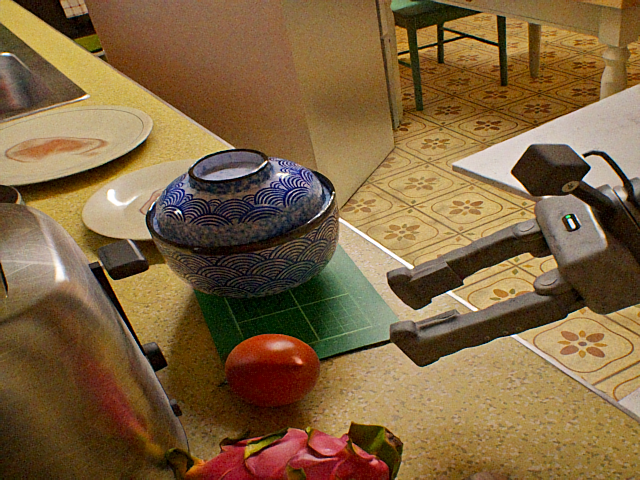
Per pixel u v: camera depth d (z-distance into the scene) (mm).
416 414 481
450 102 3000
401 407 488
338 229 589
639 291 386
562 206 430
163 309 620
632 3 1705
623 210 385
